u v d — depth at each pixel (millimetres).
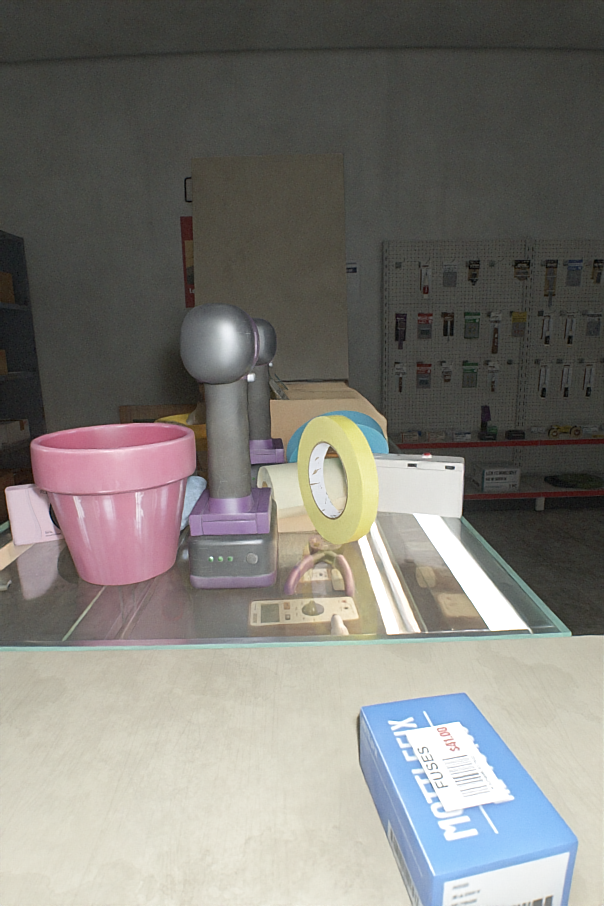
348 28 2994
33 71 3225
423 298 3517
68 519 429
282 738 270
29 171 3359
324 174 2565
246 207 2571
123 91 3260
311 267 2587
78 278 3515
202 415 1150
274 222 2575
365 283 3542
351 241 3480
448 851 171
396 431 3719
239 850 209
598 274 3355
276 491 575
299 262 2585
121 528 427
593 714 279
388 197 3420
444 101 3290
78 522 425
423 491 603
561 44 3165
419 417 3698
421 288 3396
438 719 234
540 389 3549
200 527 429
